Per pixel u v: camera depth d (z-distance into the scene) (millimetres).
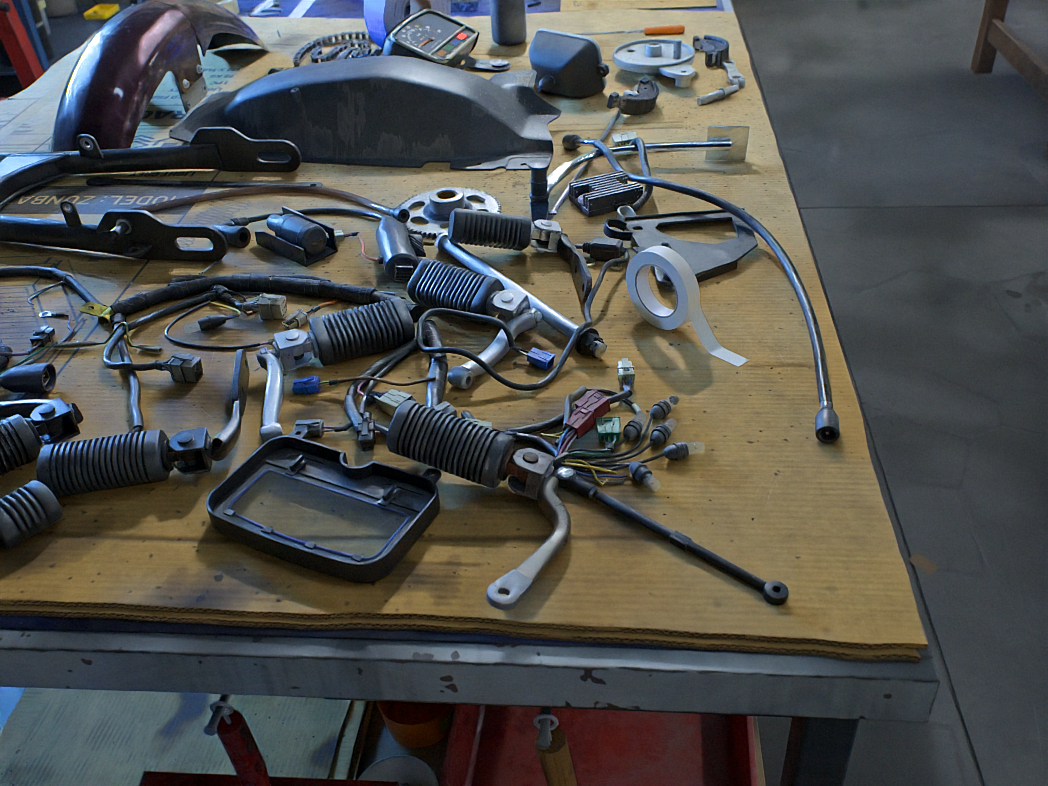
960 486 1834
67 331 1022
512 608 692
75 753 1230
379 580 720
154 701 1286
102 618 720
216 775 836
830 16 4198
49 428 847
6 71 3476
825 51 3841
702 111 1430
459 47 1554
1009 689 1477
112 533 774
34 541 771
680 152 1316
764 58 3812
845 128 3220
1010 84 3457
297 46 1777
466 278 988
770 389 883
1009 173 2889
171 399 916
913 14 4159
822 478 785
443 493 793
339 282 1078
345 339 930
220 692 712
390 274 1055
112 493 813
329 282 1045
